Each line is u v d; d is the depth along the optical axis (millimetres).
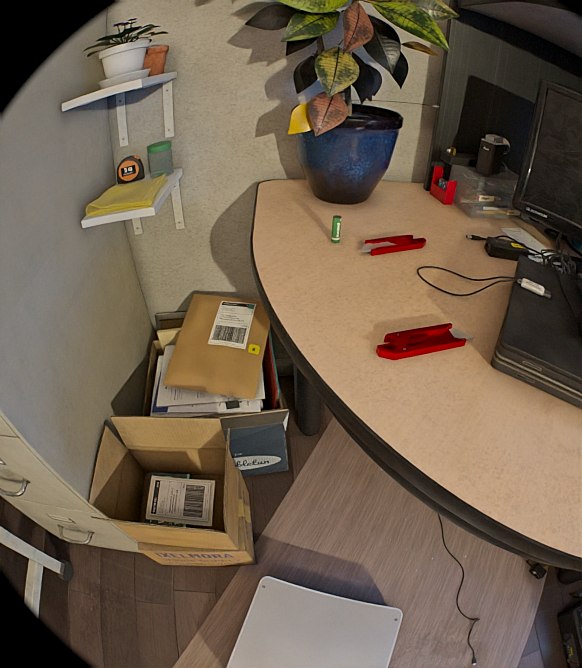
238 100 710
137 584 763
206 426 743
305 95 730
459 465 344
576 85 641
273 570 871
